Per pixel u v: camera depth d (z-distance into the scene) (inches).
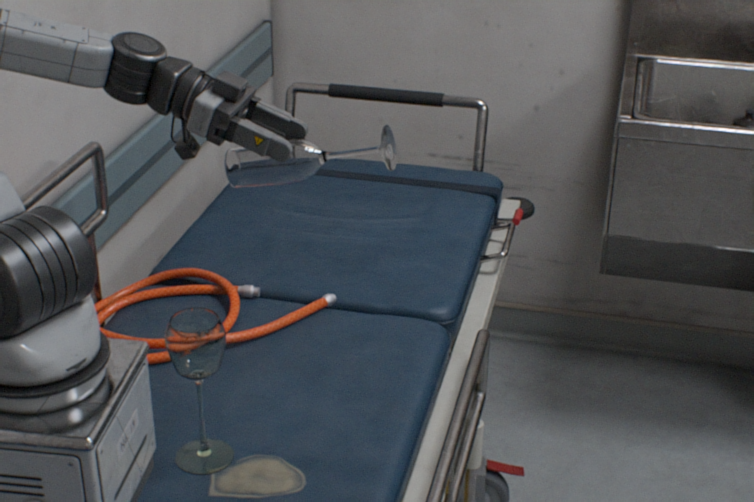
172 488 59.24
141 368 53.81
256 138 55.50
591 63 114.98
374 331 73.39
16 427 48.01
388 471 60.77
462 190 93.12
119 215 87.51
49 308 47.83
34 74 55.32
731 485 107.62
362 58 120.54
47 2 74.69
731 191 95.02
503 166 122.30
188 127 55.94
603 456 111.48
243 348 71.42
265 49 117.48
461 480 68.53
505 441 113.53
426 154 123.79
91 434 47.72
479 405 75.34
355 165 97.59
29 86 73.73
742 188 94.67
